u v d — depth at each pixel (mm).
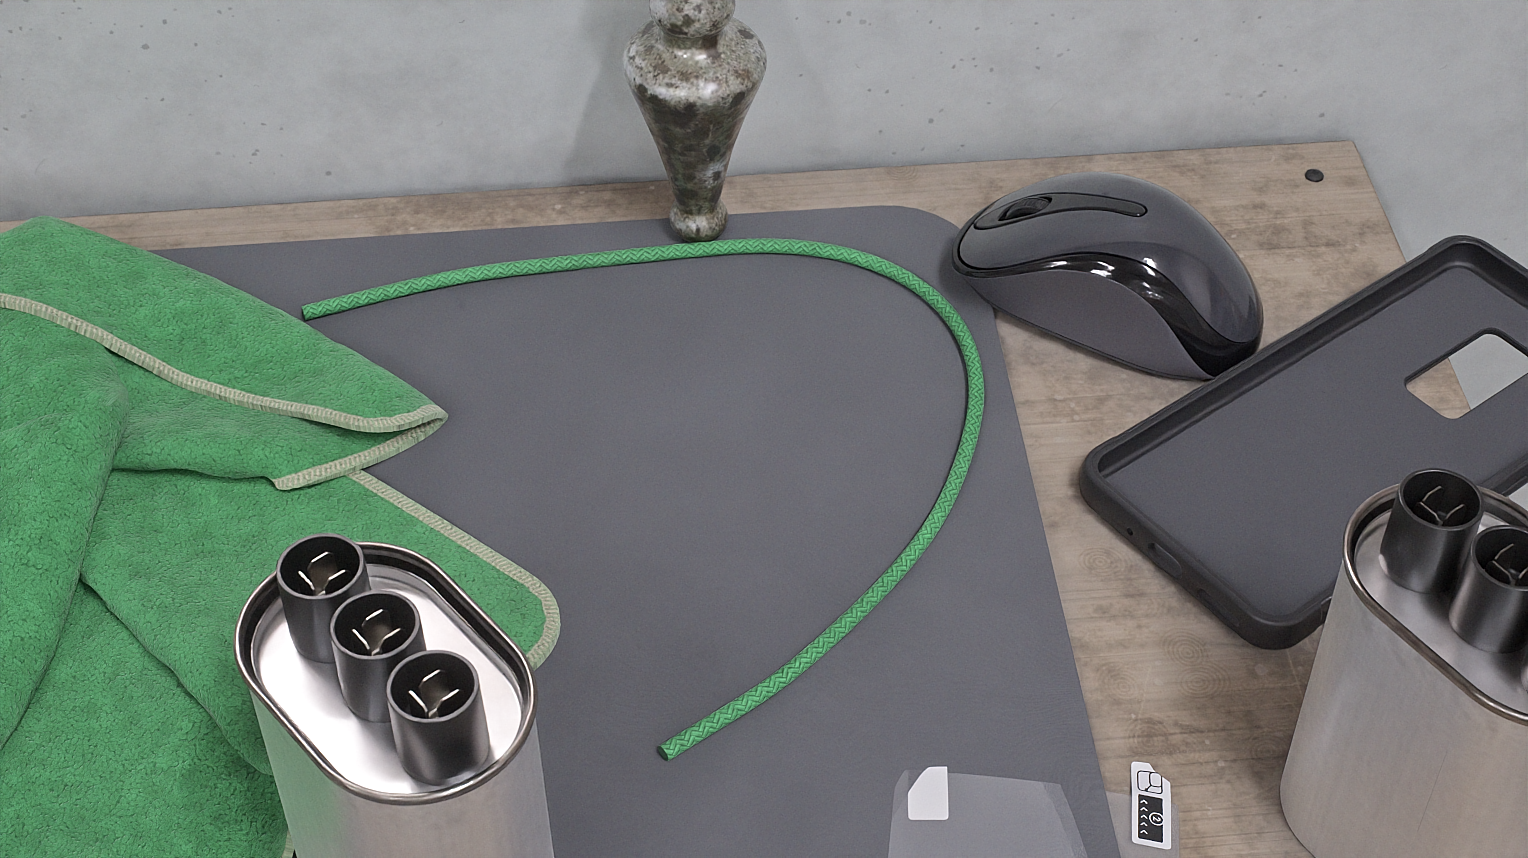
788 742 561
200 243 705
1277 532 611
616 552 606
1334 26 710
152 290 661
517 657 462
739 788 551
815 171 728
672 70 636
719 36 638
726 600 594
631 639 585
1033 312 663
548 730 564
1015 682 574
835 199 717
